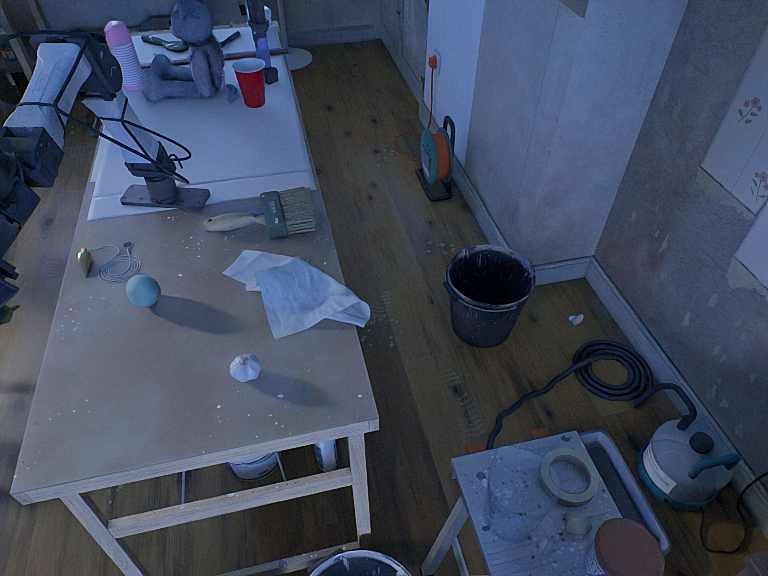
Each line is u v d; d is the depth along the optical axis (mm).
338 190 2581
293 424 887
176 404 912
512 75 1891
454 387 1813
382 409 1753
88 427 881
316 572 1193
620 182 1883
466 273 1973
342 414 900
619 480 1563
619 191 1897
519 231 2045
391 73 3458
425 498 1551
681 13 1486
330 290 1083
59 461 840
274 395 925
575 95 1591
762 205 1342
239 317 1047
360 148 2840
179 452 851
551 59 1624
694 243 1588
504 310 1721
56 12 3284
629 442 1677
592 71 1548
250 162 1418
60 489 826
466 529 1492
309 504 1538
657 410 1756
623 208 1891
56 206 2485
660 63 1582
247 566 1423
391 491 1565
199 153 1446
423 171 2608
